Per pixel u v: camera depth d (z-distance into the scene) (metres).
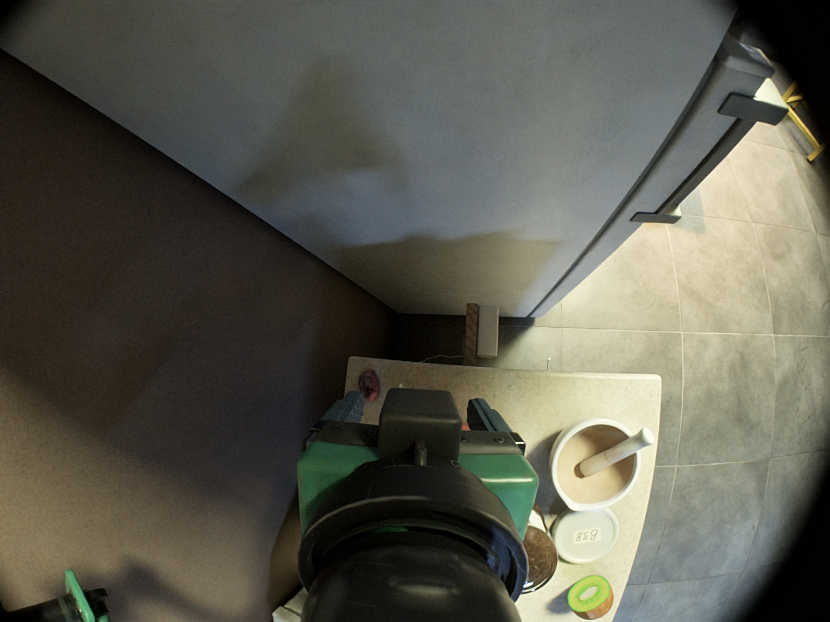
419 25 0.145
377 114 0.237
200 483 0.394
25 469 0.163
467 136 0.251
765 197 0.700
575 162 0.250
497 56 0.159
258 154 0.303
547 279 0.630
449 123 0.238
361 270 0.736
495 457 0.081
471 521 0.051
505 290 0.769
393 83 0.200
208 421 0.423
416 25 0.145
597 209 0.321
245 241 0.498
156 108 0.214
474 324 0.424
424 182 0.340
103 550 0.222
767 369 0.637
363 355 1.053
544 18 0.119
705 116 0.132
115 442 0.273
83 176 0.225
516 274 0.629
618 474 0.221
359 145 0.284
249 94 0.213
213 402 0.436
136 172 0.289
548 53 0.144
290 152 0.300
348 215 0.449
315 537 0.053
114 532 0.244
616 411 0.257
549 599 0.229
